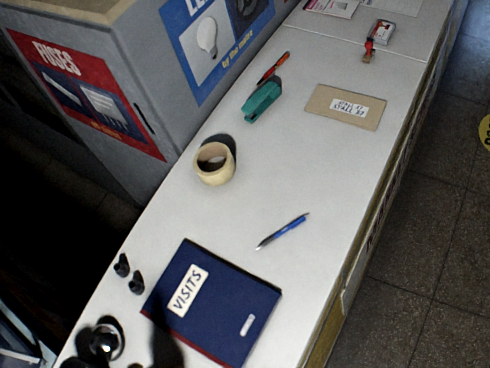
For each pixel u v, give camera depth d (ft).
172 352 2.329
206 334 2.369
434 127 7.296
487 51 8.497
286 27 4.159
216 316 2.442
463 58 8.353
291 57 3.886
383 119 3.432
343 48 3.950
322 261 2.729
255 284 2.578
